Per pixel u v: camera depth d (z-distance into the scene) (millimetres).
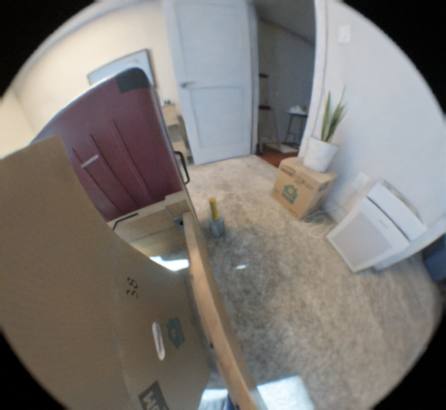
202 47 401
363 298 244
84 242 94
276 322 326
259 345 273
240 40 363
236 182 1027
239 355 123
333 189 572
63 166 59
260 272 489
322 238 544
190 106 844
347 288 318
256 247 581
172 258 584
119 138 159
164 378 79
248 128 1187
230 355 89
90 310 64
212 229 609
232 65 590
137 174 233
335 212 591
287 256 519
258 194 878
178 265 554
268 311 364
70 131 88
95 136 129
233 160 1414
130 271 192
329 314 277
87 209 109
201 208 834
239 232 659
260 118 1589
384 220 189
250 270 503
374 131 183
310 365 152
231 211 781
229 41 373
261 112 1503
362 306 222
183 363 148
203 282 168
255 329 322
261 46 587
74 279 61
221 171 1214
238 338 306
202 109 905
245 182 1014
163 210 262
